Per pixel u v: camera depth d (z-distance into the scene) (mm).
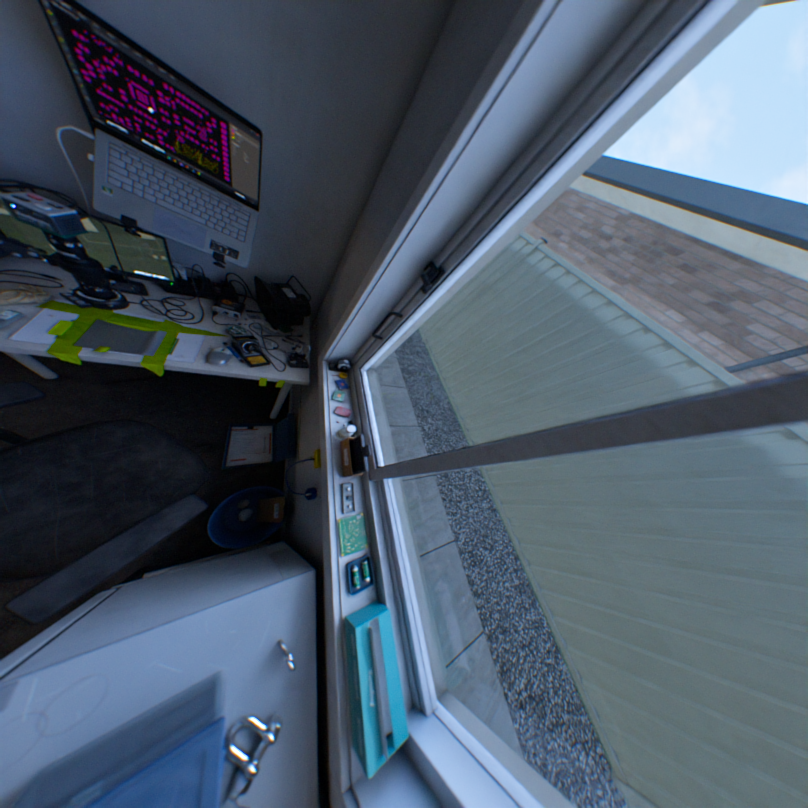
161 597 504
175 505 548
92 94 431
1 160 550
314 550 659
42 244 577
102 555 452
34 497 562
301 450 1019
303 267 931
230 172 550
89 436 670
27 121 503
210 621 407
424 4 443
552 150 322
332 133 587
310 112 549
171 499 688
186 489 720
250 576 551
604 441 229
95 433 681
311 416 952
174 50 450
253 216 639
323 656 500
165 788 249
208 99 440
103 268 527
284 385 991
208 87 496
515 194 363
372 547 554
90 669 327
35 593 394
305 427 1020
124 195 530
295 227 785
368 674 385
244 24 435
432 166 385
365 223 715
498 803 282
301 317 926
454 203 412
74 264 489
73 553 545
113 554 460
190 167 539
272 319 945
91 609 503
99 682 325
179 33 435
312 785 364
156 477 692
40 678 306
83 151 556
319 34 456
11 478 558
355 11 439
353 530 555
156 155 517
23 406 900
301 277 974
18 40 419
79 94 454
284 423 1276
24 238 557
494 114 313
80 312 625
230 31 440
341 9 435
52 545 533
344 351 824
